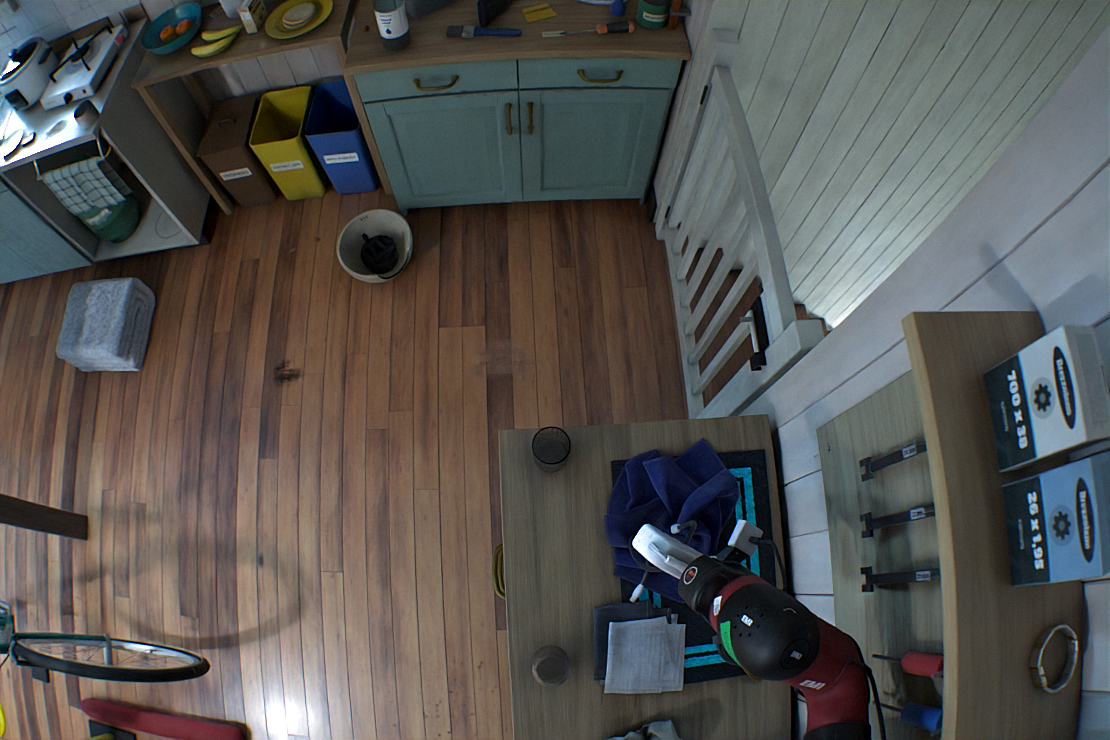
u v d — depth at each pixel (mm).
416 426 2046
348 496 1967
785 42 1403
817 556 982
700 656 1024
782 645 552
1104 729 282
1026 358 365
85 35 1541
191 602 1826
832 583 916
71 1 1371
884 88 1532
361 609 1848
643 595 1064
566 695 1008
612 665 1009
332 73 2072
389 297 2196
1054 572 316
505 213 2309
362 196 2339
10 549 1831
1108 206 332
